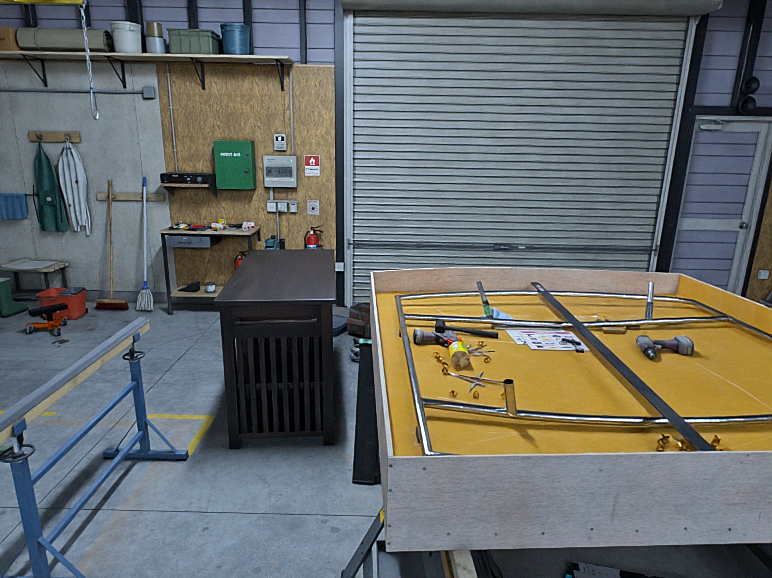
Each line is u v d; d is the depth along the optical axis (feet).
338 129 16.588
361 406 8.846
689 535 4.462
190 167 16.977
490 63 15.921
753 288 17.819
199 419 10.790
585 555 7.418
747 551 6.708
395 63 15.930
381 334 7.906
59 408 11.117
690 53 15.656
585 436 5.423
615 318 9.107
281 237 17.577
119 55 15.108
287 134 16.653
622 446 5.266
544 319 9.030
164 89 16.326
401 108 16.285
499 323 8.455
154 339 14.980
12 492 8.492
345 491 8.669
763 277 17.604
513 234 17.335
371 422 8.830
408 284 10.168
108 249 17.765
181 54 15.065
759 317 8.275
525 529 4.357
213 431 10.360
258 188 17.136
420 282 10.224
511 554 7.410
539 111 16.256
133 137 16.737
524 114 16.319
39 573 6.539
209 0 15.910
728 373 6.954
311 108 16.426
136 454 9.369
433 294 9.493
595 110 16.230
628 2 14.492
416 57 15.874
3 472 8.988
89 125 16.652
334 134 16.635
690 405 6.129
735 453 4.254
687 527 4.437
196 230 16.407
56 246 17.760
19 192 17.272
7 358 13.532
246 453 9.660
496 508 4.284
